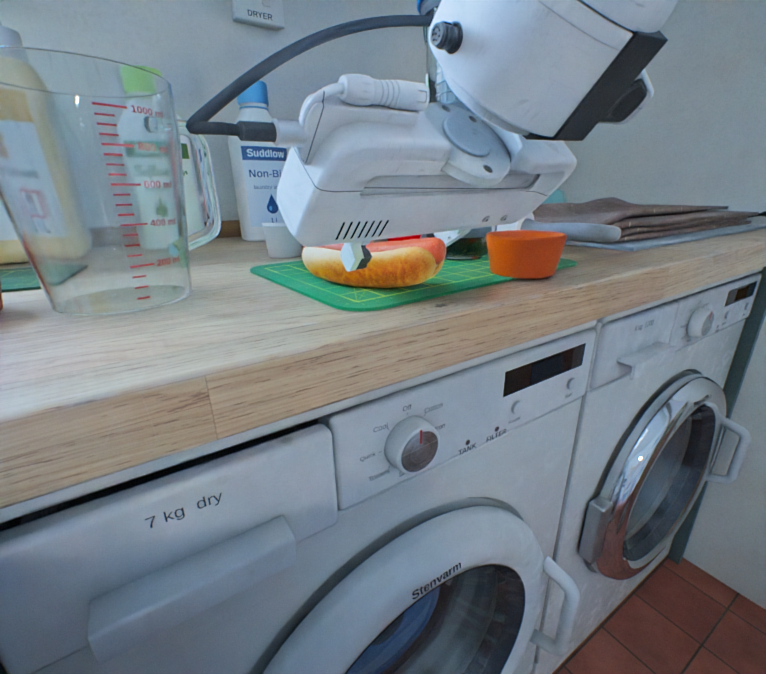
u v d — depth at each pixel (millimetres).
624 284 373
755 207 836
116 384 169
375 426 339
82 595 232
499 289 321
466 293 310
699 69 866
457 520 420
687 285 455
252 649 341
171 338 222
